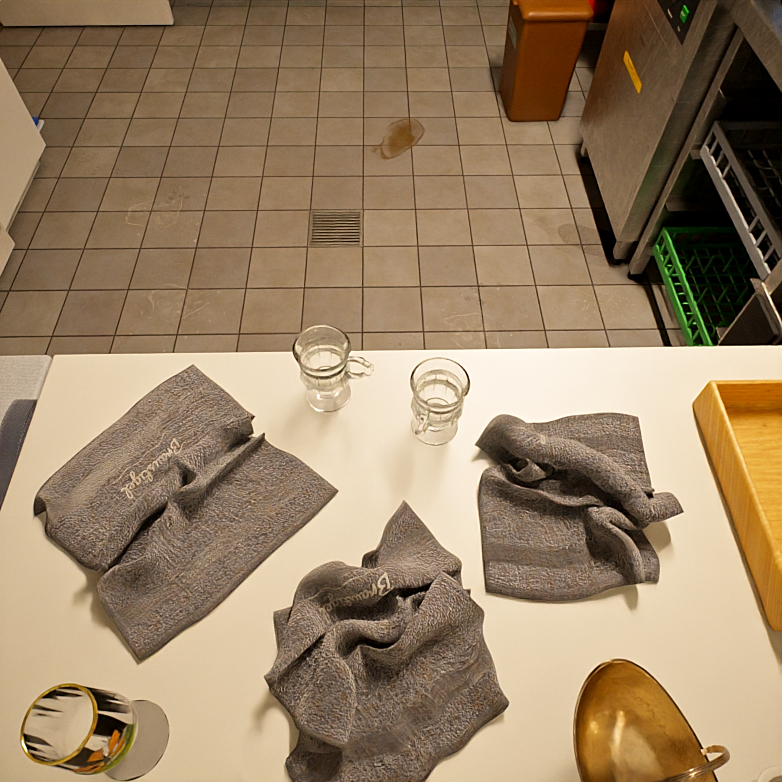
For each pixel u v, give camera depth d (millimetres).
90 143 2527
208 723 573
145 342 1955
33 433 743
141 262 2152
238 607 632
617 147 2028
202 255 2175
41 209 2299
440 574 621
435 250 2203
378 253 2191
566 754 563
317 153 2509
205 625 622
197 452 706
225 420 751
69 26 3054
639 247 2033
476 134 2595
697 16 1515
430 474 719
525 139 2579
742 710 585
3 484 694
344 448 737
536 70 2451
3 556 659
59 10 2981
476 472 721
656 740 526
